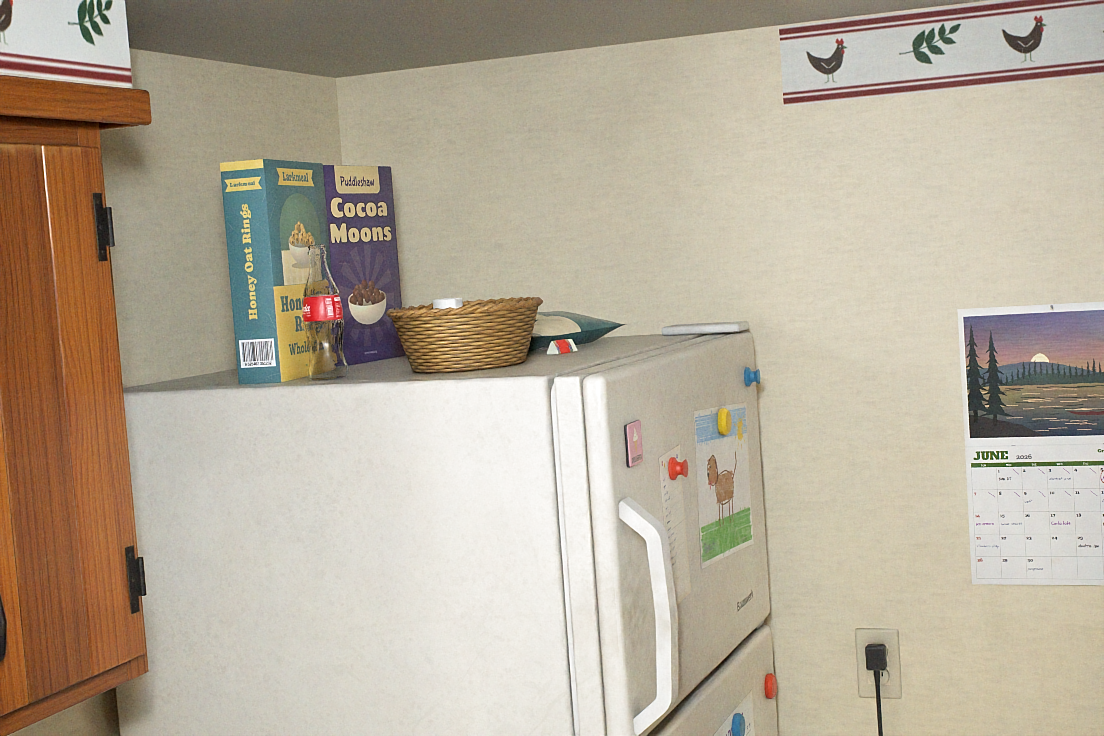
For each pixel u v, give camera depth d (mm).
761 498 2554
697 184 2668
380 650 2038
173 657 2152
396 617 2025
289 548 2072
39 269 1629
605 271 2740
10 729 1592
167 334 2387
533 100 2758
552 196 2762
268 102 2675
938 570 2585
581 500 1920
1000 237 2502
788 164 2610
